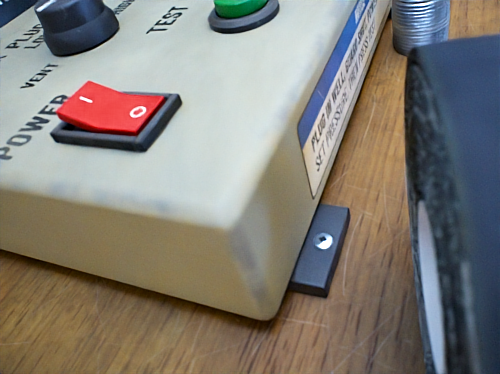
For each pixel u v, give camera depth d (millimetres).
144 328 179
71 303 197
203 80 174
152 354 170
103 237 157
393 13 269
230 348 165
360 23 226
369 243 184
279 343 162
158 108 158
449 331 79
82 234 162
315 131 176
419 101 93
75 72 207
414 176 124
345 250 184
